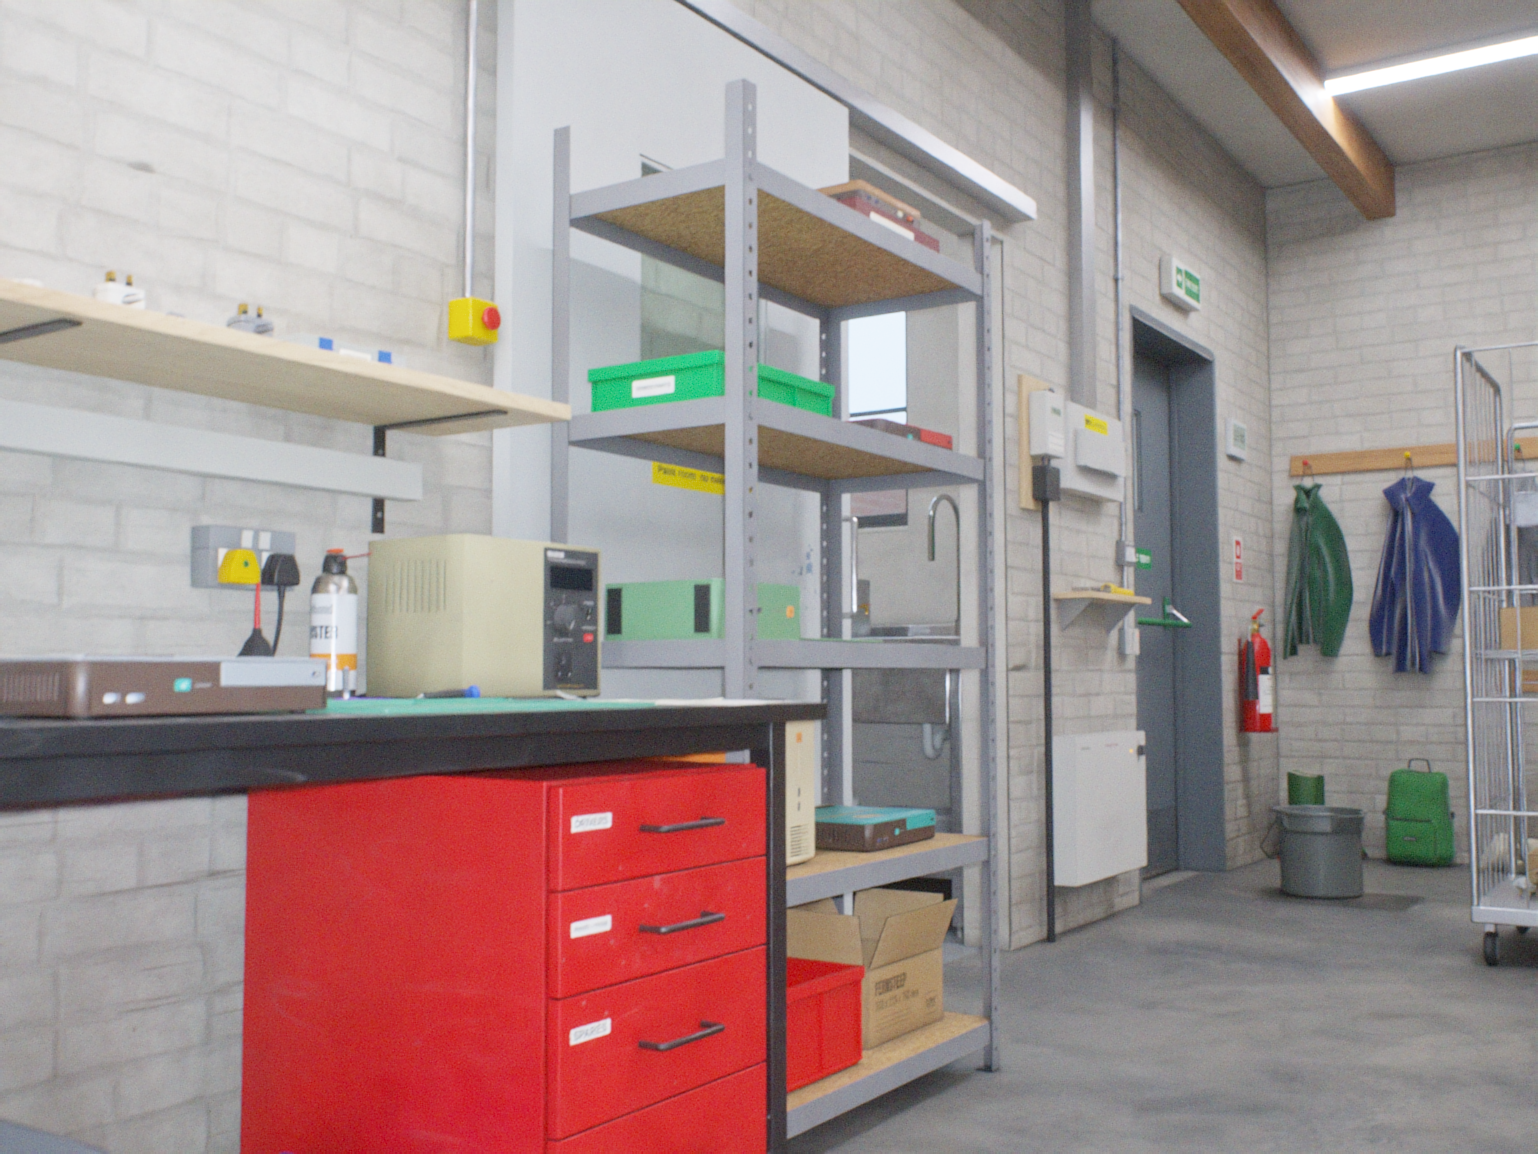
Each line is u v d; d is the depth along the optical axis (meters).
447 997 1.808
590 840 1.774
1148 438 5.938
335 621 2.127
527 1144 1.726
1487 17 5.042
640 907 1.848
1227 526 6.162
